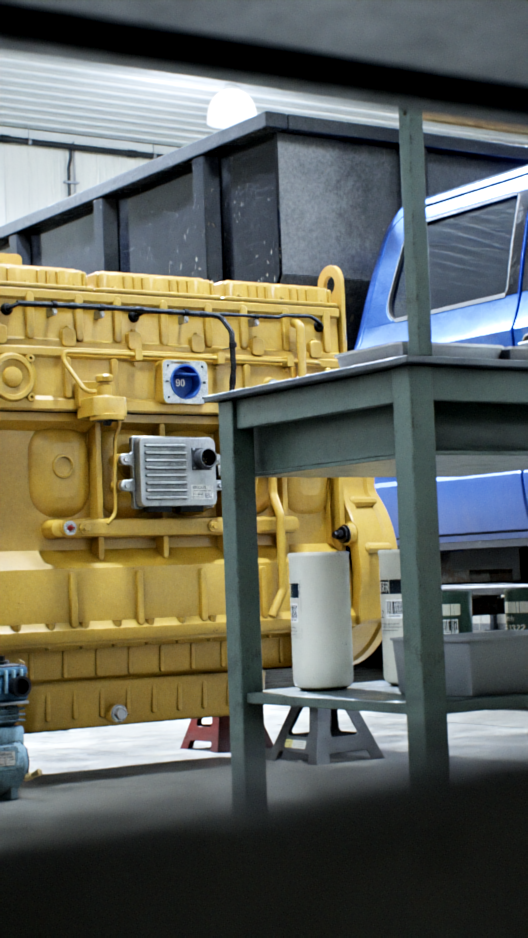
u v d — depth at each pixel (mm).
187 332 4891
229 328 4893
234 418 3389
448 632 3530
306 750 4924
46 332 4652
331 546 5157
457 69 815
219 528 4895
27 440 4657
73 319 4699
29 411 4617
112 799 91
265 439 3415
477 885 91
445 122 3001
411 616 2922
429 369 2953
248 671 3363
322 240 7772
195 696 4904
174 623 4783
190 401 4819
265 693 3318
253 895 86
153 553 4820
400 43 772
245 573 3376
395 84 821
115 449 4726
